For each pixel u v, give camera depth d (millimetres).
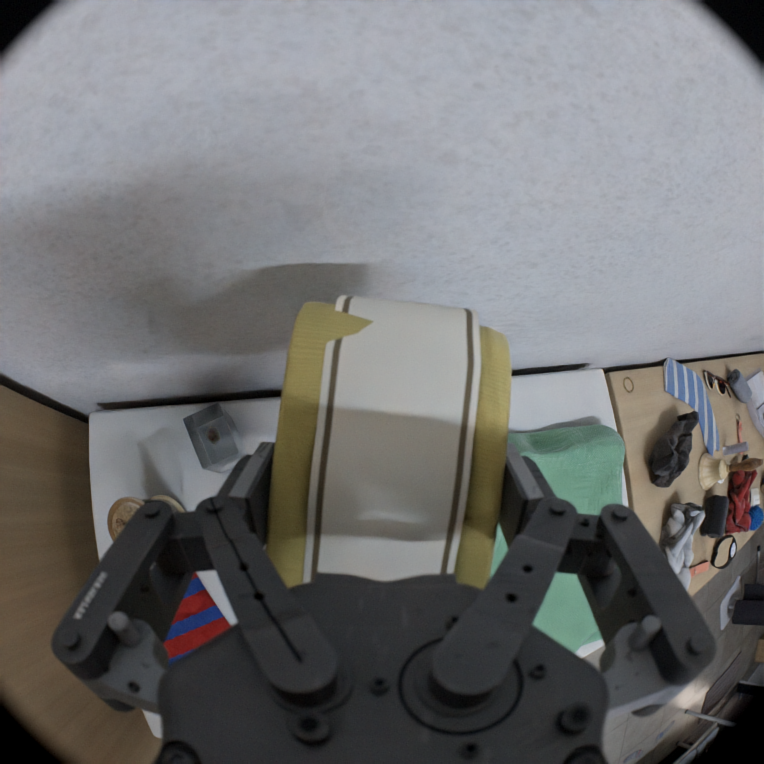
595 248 217
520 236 202
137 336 247
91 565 350
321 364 122
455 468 117
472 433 119
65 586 275
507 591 61
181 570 90
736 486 559
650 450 553
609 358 540
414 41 83
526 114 114
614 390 570
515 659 51
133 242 151
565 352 465
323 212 165
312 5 66
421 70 95
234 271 198
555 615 389
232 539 77
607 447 424
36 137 72
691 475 564
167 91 83
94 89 68
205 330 262
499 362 122
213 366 336
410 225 184
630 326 391
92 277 165
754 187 128
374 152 133
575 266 241
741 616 1221
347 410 121
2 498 210
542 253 222
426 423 120
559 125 118
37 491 274
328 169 138
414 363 121
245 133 111
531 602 58
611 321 366
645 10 53
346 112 111
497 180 154
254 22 68
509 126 121
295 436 119
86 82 64
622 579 68
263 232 171
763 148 94
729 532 539
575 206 174
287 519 116
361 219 175
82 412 412
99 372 296
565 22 69
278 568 113
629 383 582
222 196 140
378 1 67
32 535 244
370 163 138
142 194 124
